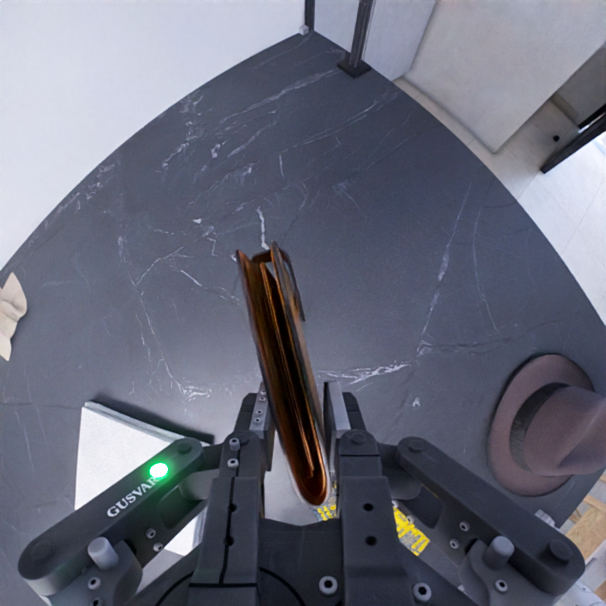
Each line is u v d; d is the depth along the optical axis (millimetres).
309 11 499
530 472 380
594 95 1230
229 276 472
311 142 507
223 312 464
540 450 340
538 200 1372
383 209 485
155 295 470
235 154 506
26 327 466
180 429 437
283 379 133
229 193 494
